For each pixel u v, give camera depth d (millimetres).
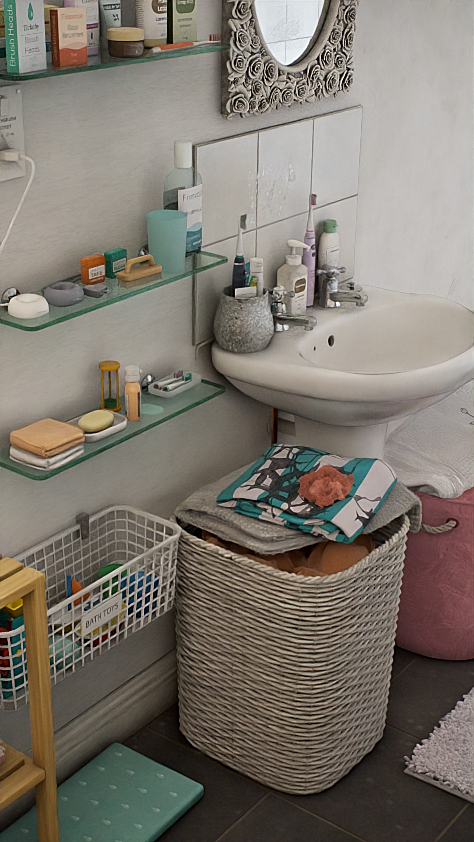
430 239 3187
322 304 2713
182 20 2103
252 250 2543
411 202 3054
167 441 2493
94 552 2369
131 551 2492
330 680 2362
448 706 2751
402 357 2737
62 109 2019
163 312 2373
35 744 1828
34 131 1982
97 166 2120
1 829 2361
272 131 2491
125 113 2142
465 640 2876
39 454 2019
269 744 2451
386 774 2539
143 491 2471
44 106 1985
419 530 2778
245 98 2356
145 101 2175
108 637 2216
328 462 2445
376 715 2562
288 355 2417
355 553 2388
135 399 2198
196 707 2543
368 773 2541
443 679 2843
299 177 2612
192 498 2436
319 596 2265
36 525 2237
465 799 2471
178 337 2432
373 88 2773
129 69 2122
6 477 2140
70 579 2255
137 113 2167
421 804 2459
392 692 2794
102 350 2257
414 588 2849
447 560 2785
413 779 2526
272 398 2469
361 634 2386
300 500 2337
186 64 2238
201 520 2399
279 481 2399
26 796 2397
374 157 2855
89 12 1915
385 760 2579
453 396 2947
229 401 2635
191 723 2582
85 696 2494
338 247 2743
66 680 2429
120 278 2083
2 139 1919
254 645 2370
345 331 2669
